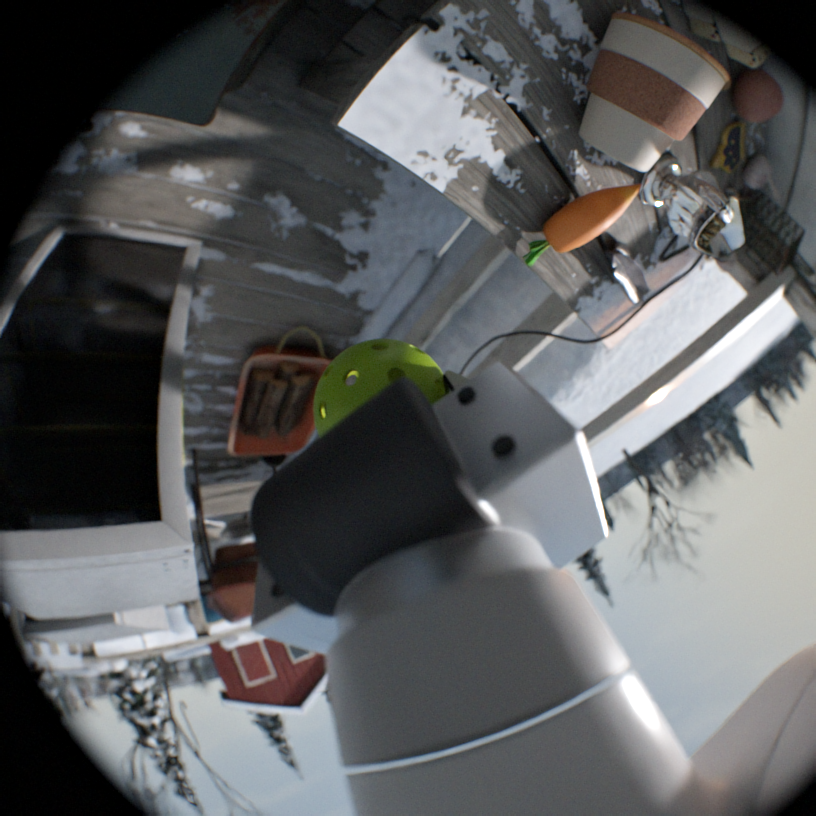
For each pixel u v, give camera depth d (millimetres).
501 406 86
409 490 64
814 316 377
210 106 137
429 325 1045
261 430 1304
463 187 202
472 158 181
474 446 81
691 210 213
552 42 104
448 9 74
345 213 798
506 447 73
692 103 97
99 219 338
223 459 1485
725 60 93
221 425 1271
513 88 136
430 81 118
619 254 307
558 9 77
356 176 707
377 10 228
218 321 860
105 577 247
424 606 53
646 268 411
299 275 902
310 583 67
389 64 100
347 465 67
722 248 250
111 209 347
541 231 274
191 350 875
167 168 385
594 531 99
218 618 1524
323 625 81
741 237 228
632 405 605
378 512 65
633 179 243
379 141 145
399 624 51
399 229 938
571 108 159
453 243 1069
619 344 1160
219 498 1385
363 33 264
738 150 209
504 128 165
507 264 1006
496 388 93
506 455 73
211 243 637
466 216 1002
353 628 55
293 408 1301
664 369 559
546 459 69
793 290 402
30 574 123
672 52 68
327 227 808
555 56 115
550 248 301
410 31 85
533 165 202
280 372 1172
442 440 74
